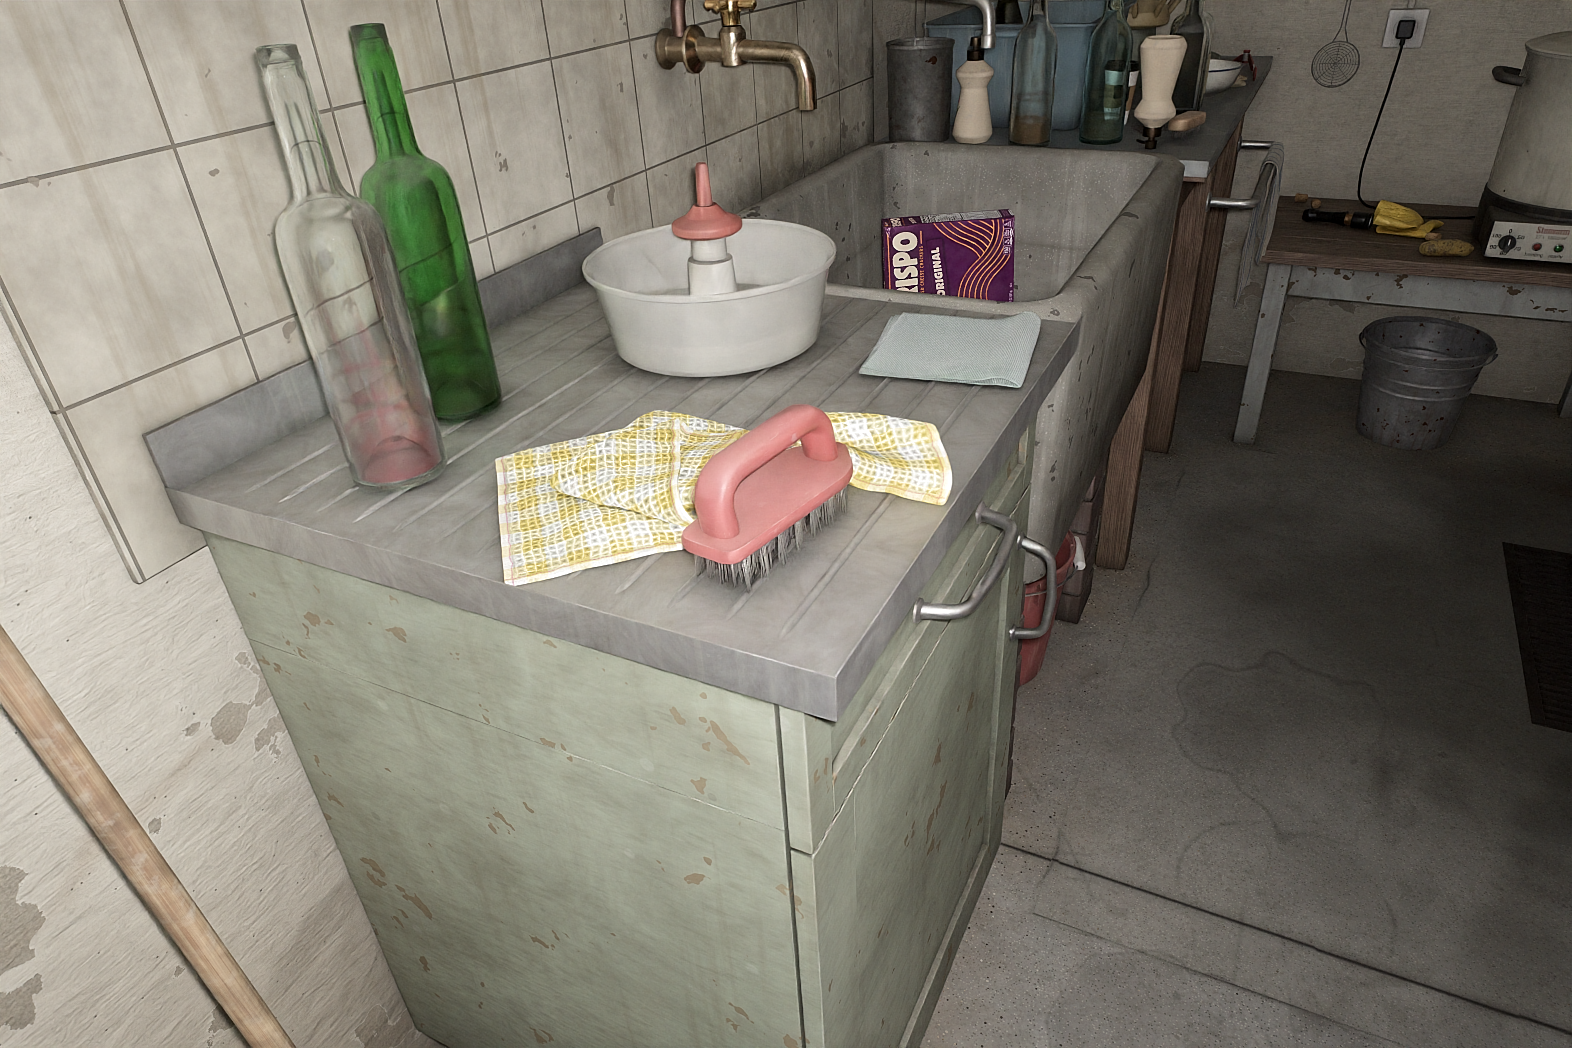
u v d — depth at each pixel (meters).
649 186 1.307
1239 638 1.904
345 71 0.876
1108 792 1.599
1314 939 1.361
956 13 2.037
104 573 0.785
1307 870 1.455
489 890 0.930
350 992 1.123
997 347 0.938
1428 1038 1.238
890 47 1.796
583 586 0.663
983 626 1.060
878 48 1.883
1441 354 2.539
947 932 1.208
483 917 0.966
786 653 0.593
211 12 0.764
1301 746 1.661
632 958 0.869
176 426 0.796
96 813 0.676
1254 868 1.463
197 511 0.795
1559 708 1.714
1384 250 2.253
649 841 0.762
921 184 1.795
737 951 0.784
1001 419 0.839
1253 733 1.692
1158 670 1.839
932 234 1.605
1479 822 1.512
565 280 1.183
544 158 1.121
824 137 1.731
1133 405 1.923
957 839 1.161
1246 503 2.310
